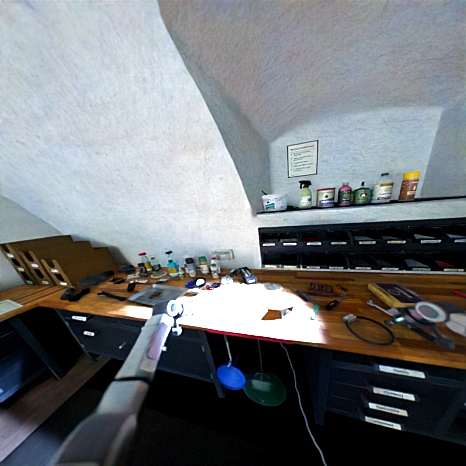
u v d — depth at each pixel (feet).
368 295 2.735
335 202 3.968
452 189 3.126
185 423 2.859
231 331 2.203
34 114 2.413
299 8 1.942
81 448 0.739
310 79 2.836
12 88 2.132
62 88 2.096
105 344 3.656
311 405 2.962
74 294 3.766
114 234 5.144
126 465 2.434
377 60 2.543
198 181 3.133
